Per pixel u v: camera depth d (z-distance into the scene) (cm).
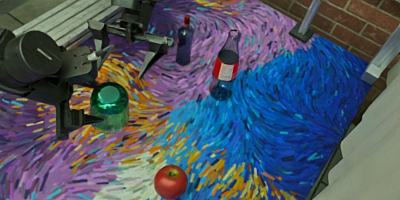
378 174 44.1
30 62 43.6
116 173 73.9
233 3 111.0
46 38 46.6
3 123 77.4
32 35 44.8
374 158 46.6
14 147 74.5
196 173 76.1
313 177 78.9
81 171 73.2
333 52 103.5
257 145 82.0
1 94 80.6
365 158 50.6
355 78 98.4
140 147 78.0
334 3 152.3
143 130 80.6
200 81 91.0
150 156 77.1
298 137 84.7
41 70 44.7
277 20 108.8
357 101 93.6
